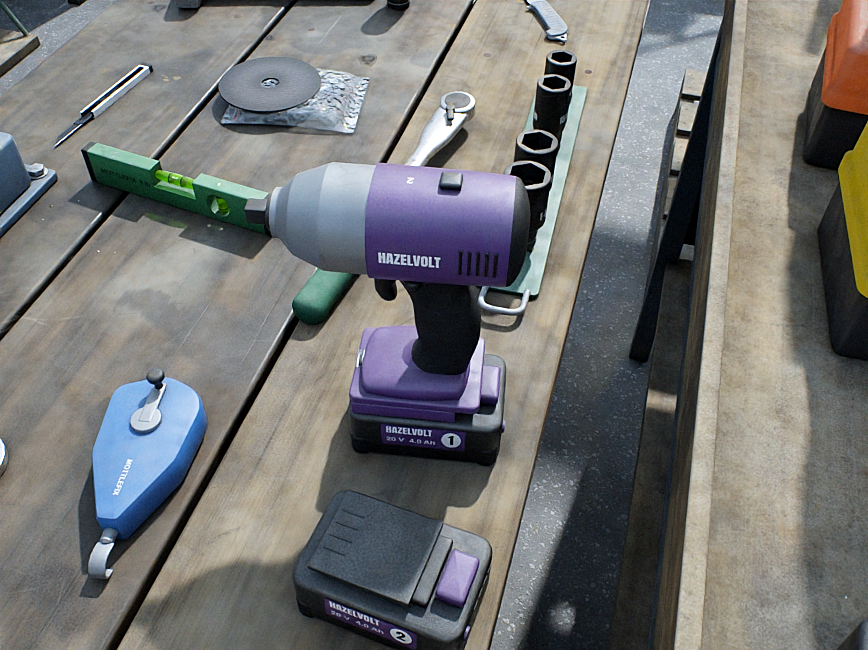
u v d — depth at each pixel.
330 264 0.538
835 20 0.889
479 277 0.534
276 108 0.988
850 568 0.553
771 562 0.556
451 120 0.950
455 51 1.126
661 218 1.962
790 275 0.746
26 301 0.798
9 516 0.638
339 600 0.548
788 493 0.592
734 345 0.688
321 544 0.559
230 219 0.871
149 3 1.208
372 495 0.655
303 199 0.525
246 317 0.785
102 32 1.149
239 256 0.842
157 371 0.667
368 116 1.017
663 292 1.540
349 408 0.654
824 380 0.664
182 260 0.837
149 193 0.896
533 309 0.796
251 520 0.638
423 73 1.087
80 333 0.768
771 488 0.595
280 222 0.536
